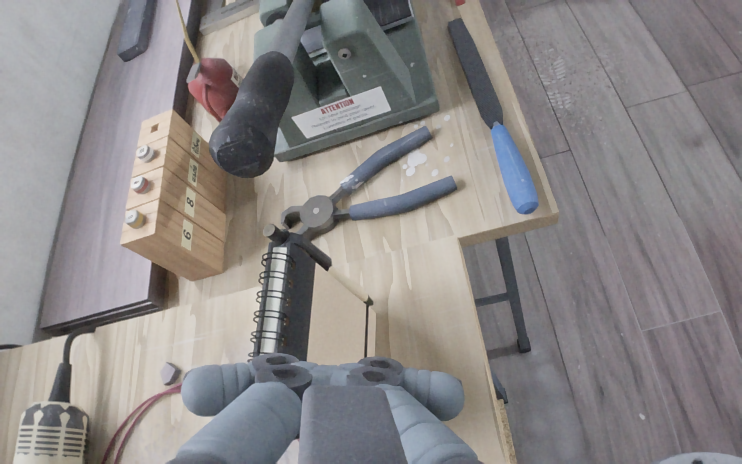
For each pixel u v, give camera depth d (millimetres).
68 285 581
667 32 1374
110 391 413
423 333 342
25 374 462
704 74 1272
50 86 721
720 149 1165
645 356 1025
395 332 350
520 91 1457
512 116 510
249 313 400
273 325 220
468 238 472
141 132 529
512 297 929
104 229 603
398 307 358
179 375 396
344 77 471
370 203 499
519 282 1198
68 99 757
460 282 350
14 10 666
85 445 378
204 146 578
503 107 520
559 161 1308
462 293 346
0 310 554
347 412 66
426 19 624
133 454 377
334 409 67
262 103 271
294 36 379
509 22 1601
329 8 451
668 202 1156
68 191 717
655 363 1011
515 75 1491
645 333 1046
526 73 1480
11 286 579
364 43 436
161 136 512
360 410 67
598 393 1026
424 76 539
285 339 222
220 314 410
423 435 108
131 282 543
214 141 248
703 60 1292
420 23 624
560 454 997
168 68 722
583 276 1151
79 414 378
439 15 619
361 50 443
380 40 469
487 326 1176
